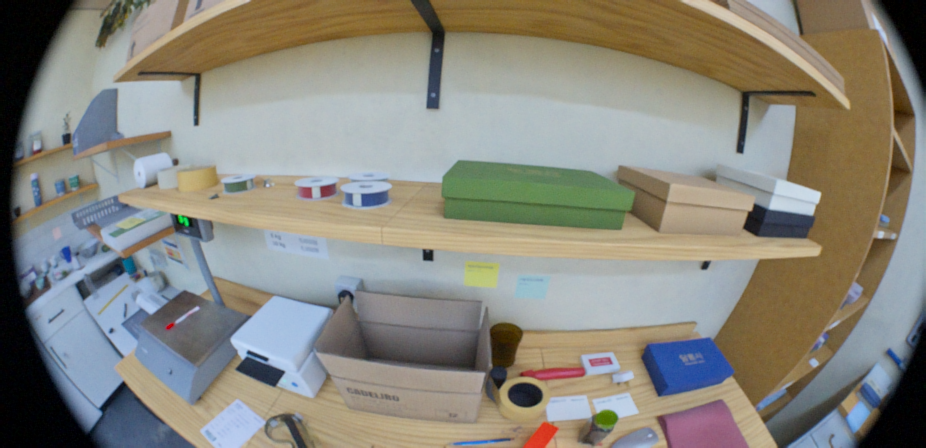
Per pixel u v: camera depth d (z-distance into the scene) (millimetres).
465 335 568
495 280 637
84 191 553
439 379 372
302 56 478
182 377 296
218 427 262
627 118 501
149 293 595
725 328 674
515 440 403
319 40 452
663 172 443
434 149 545
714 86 452
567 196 332
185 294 524
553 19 353
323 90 507
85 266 434
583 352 666
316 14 314
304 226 314
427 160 553
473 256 623
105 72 405
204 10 217
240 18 250
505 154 542
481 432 423
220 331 451
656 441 336
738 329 610
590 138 521
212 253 685
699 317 678
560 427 430
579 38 424
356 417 421
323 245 630
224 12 211
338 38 457
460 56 478
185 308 472
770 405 521
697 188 317
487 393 530
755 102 447
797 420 365
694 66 406
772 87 326
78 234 493
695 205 329
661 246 302
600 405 478
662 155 521
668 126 498
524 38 459
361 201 372
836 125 281
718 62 337
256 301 707
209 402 312
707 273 619
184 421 222
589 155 533
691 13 213
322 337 400
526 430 428
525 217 348
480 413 474
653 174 389
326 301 702
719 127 485
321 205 372
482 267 626
